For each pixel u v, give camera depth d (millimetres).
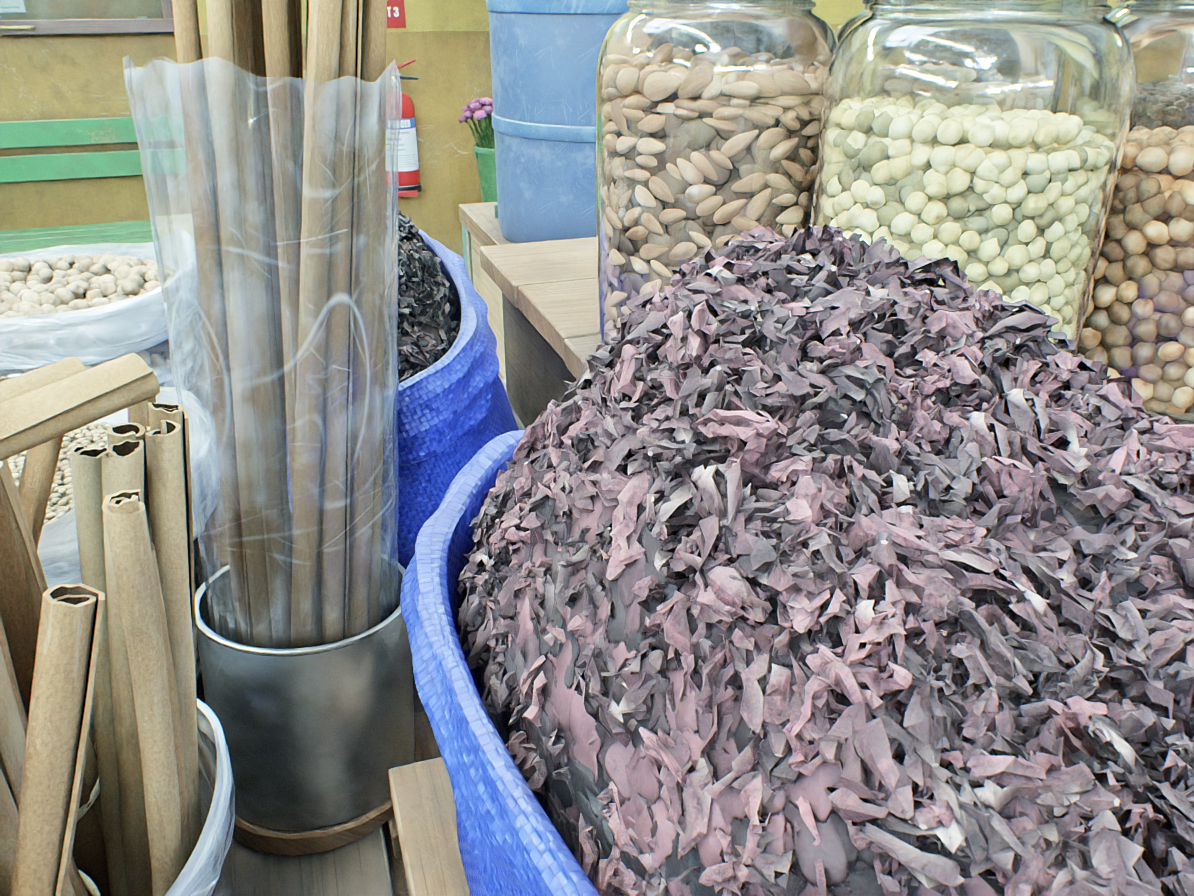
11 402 334
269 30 430
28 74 3461
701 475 242
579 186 1188
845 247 337
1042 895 172
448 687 324
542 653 306
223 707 524
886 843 181
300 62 479
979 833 176
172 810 391
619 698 265
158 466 381
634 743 257
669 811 240
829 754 198
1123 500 286
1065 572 253
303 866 542
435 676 342
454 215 4166
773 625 221
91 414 350
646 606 260
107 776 421
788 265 321
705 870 226
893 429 279
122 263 830
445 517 419
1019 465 287
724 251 321
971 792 178
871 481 256
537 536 322
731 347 282
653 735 247
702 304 272
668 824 243
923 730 189
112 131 3576
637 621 264
